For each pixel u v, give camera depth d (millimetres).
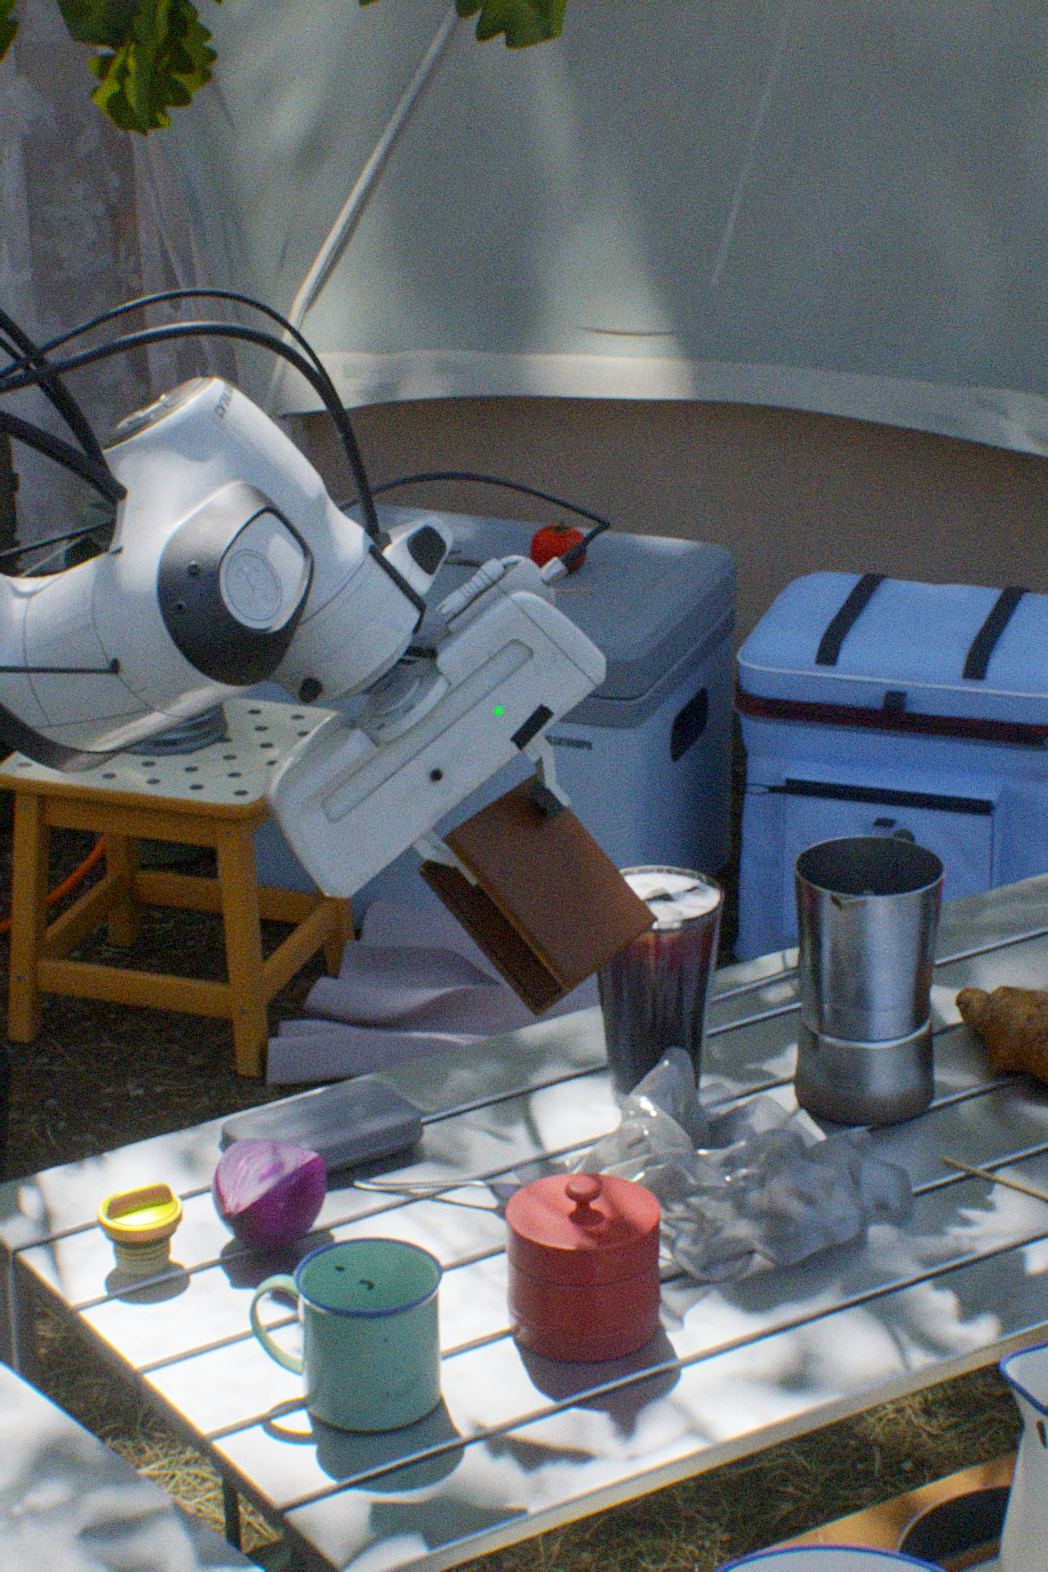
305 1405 2168
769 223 4884
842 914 2405
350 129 5035
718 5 5054
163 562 1885
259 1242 2305
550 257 4920
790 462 4876
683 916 2420
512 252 4937
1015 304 4758
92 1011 4400
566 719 4334
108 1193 2392
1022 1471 2079
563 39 5066
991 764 4267
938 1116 2473
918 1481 3485
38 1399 2125
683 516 4940
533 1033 2591
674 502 4936
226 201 4950
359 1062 4217
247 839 4157
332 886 2048
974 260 4800
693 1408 2153
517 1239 2190
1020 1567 2083
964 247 4813
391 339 4895
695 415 4879
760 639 4325
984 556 4853
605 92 5017
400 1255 2172
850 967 2421
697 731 4537
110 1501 2031
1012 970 2674
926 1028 2465
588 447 4931
